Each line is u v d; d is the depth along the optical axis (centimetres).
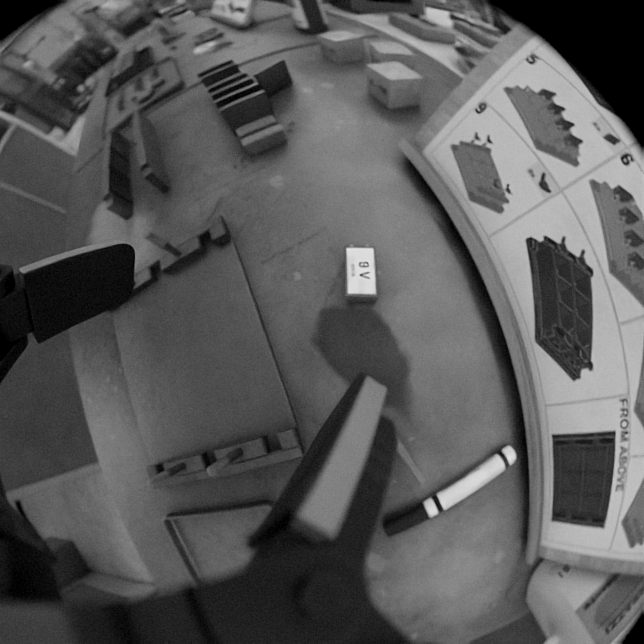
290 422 22.6
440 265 19.4
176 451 25.9
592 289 8.2
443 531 19.8
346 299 21.3
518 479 17.5
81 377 31.4
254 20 22.0
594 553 7.3
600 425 9.2
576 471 11.5
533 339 14.8
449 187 16.7
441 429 20.0
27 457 92.2
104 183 24.0
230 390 24.0
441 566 19.7
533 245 11.9
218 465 18.4
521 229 12.3
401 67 13.2
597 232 6.0
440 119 12.8
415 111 17.9
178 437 25.7
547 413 14.6
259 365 23.1
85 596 123.7
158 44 31.0
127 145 29.2
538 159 7.5
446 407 19.8
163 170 26.1
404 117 18.5
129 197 27.9
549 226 9.8
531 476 15.6
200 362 24.7
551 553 12.8
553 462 14.0
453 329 19.4
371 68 14.4
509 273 15.1
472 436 19.2
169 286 25.5
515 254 13.8
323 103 20.9
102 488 148.1
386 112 19.0
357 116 20.0
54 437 112.4
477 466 19.0
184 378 25.3
